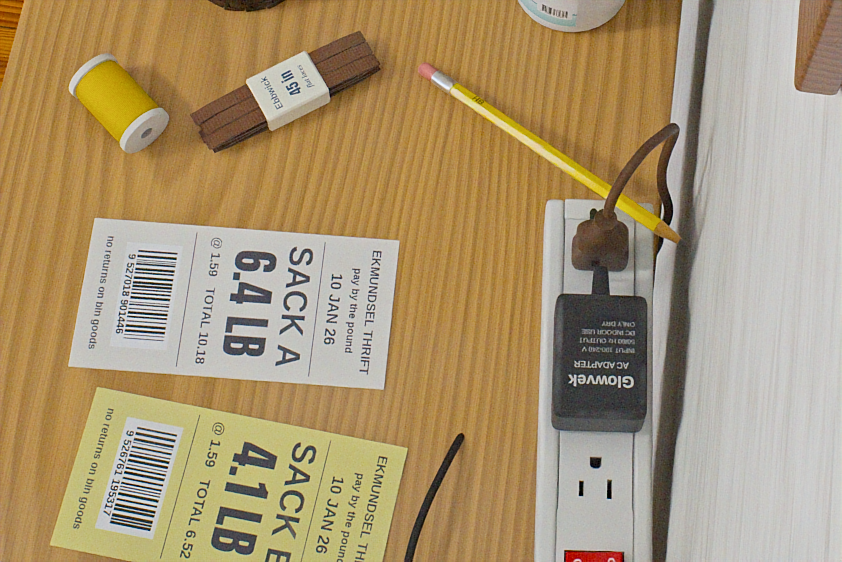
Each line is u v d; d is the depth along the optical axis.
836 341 0.450
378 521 0.916
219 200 0.982
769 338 0.586
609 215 0.896
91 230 0.972
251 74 1.013
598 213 0.899
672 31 1.035
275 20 1.027
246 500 0.917
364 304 0.961
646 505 0.892
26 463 0.921
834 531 0.419
